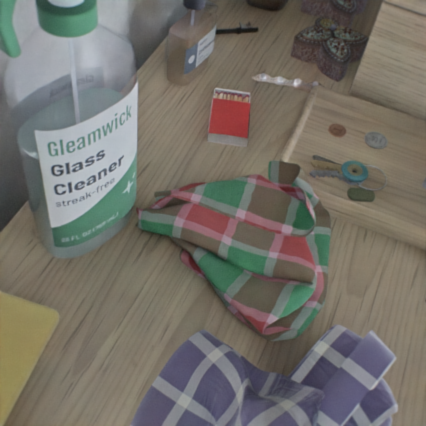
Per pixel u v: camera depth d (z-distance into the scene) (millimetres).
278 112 617
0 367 398
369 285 492
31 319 423
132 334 441
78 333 437
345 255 509
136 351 433
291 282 456
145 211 492
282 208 503
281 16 731
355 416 386
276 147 584
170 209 487
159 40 709
